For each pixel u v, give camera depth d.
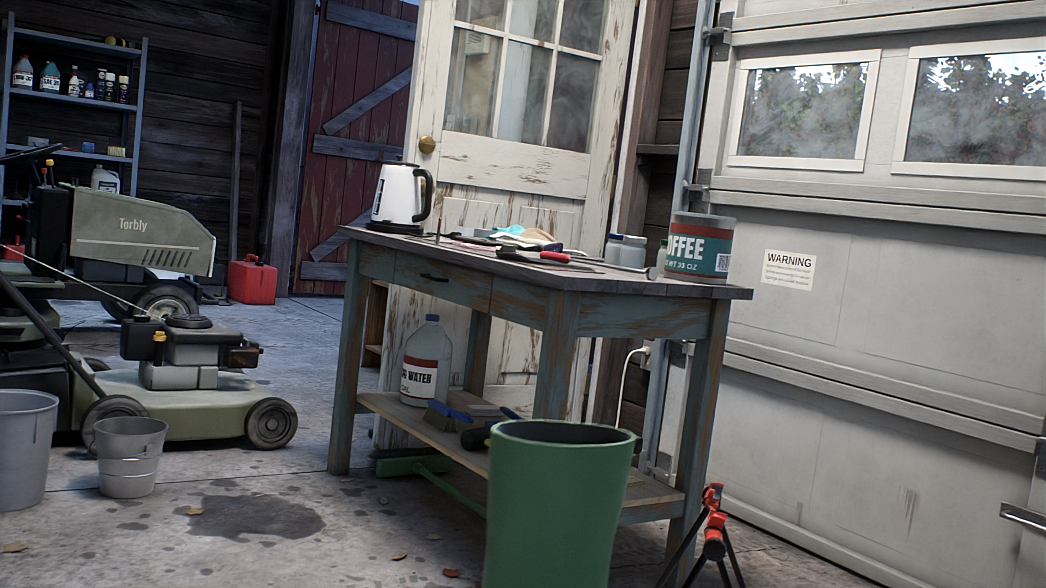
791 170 2.844
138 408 2.788
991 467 2.287
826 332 2.711
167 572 2.060
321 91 6.826
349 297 2.830
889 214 2.516
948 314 2.399
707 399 2.249
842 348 2.664
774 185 2.851
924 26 2.452
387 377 3.158
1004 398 2.269
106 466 2.448
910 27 2.486
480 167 3.234
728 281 3.037
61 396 2.786
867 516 2.570
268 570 2.137
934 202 2.408
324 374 4.356
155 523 2.329
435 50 3.072
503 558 0.737
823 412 2.707
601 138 3.504
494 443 0.736
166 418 2.866
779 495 2.826
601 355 3.586
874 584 2.511
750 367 2.899
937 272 2.430
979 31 2.362
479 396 3.153
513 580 0.736
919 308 2.468
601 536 0.759
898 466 2.499
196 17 6.707
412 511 2.648
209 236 4.656
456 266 2.330
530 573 0.733
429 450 3.294
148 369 3.025
